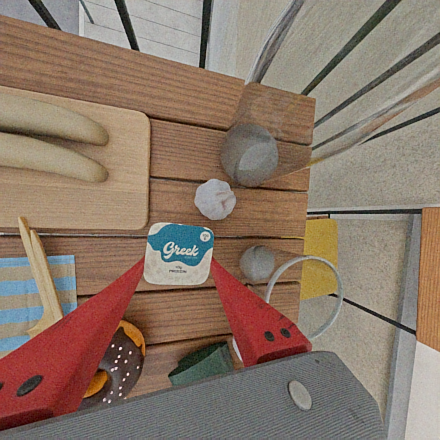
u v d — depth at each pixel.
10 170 0.136
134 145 0.157
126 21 0.208
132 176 0.159
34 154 0.118
